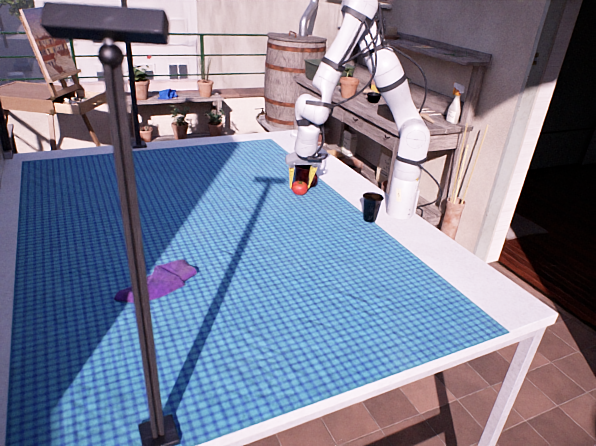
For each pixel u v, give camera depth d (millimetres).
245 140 2196
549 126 4330
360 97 3132
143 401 869
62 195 1576
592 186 4347
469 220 2887
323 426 1860
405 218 1593
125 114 525
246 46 5956
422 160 1483
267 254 1341
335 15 3922
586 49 4054
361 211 1626
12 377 895
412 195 1554
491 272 1340
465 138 2748
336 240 1437
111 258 1270
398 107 1468
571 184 4355
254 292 1181
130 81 1890
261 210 1578
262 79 5634
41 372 911
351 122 2992
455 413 1959
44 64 2779
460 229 2971
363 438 1824
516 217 3631
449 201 2813
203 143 2121
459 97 2655
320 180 1836
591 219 3716
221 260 1298
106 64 492
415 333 1087
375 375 964
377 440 1820
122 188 563
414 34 3077
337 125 4177
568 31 2364
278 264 1300
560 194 4124
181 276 1199
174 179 1751
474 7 2597
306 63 3499
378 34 1271
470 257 1405
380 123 2657
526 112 2478
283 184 1778
